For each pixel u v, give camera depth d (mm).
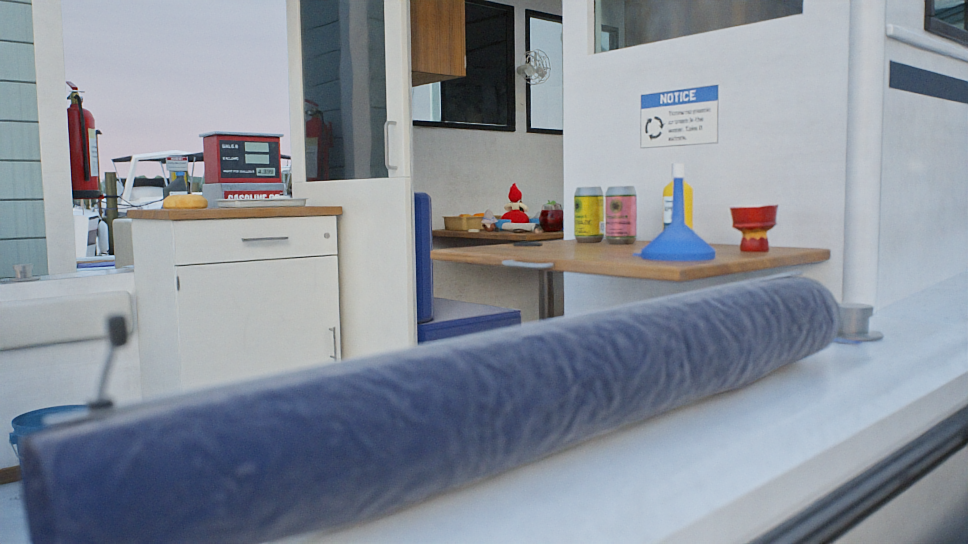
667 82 1664
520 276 3828
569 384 667
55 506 415
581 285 1900
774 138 1486
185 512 453
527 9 3730
